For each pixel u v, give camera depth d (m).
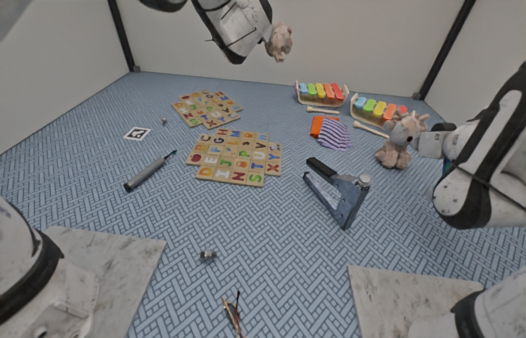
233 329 0.380
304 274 0.456
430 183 0.684
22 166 0.640
